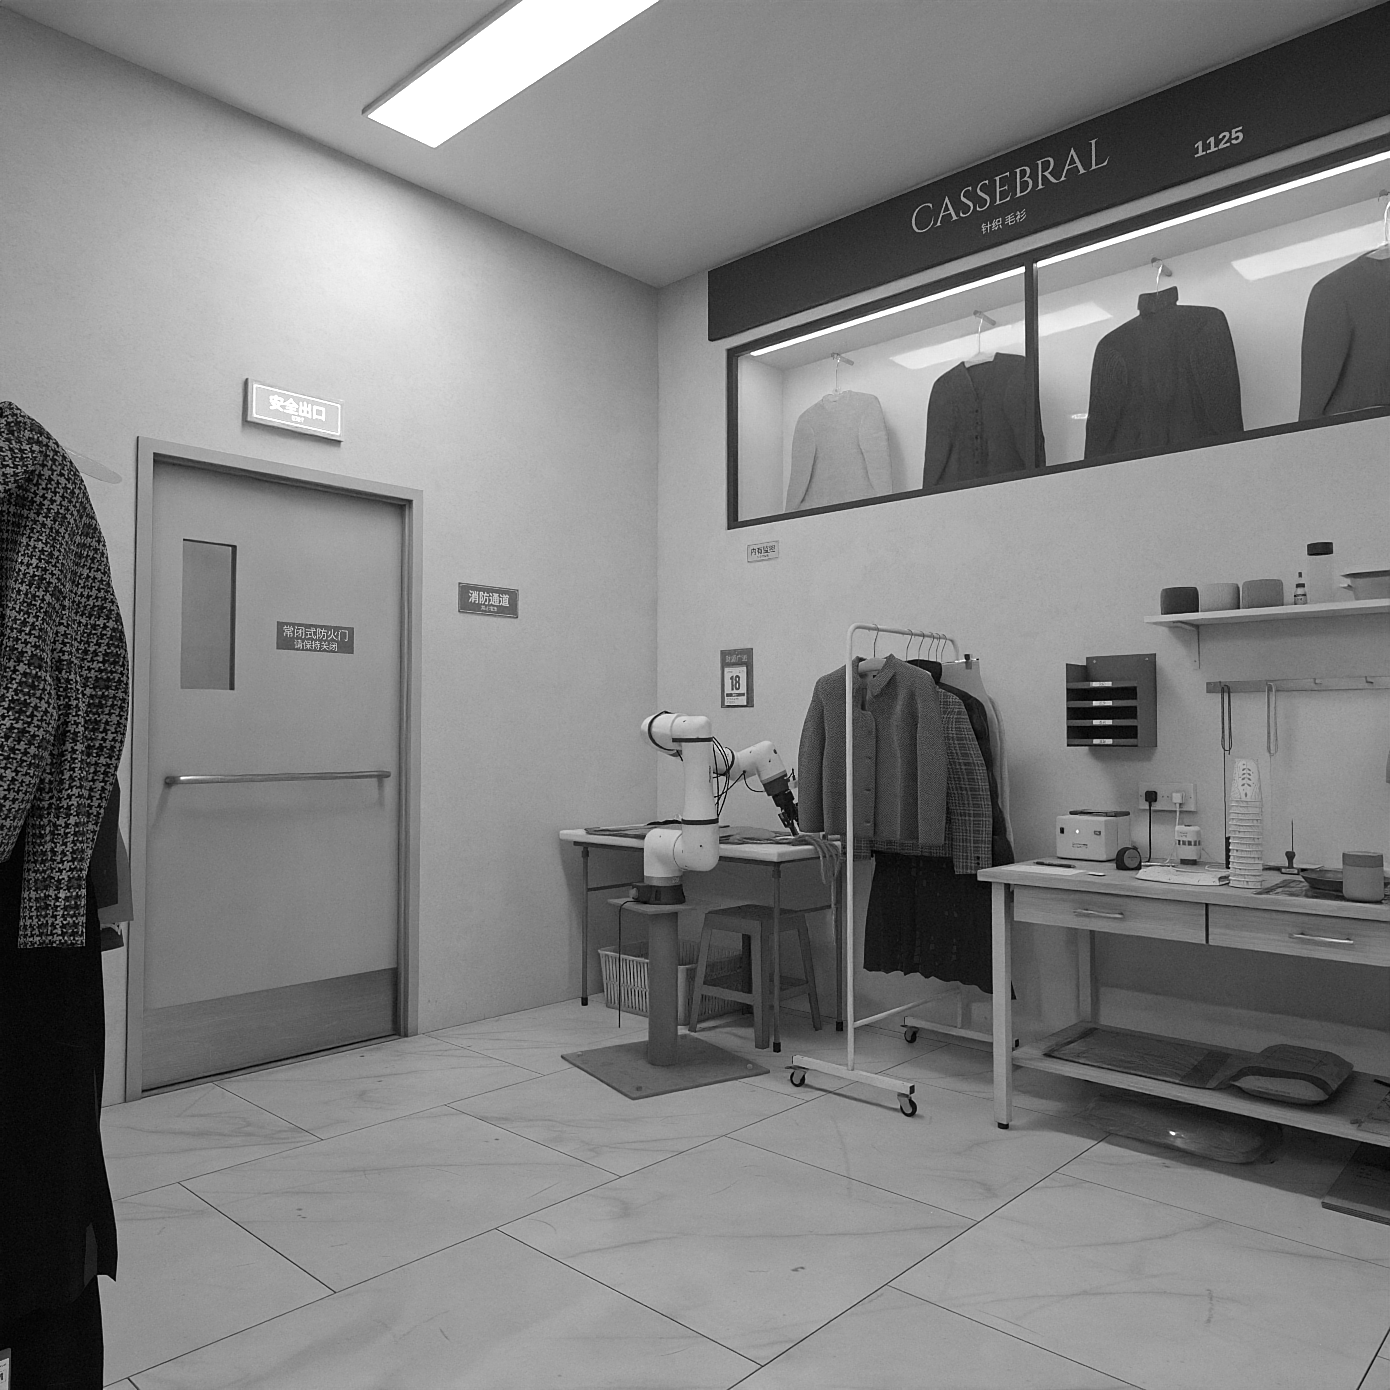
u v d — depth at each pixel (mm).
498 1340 2044
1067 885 2996
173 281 3540
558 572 4706
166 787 3538
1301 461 3272
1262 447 3348
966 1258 2367
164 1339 2047
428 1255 2381
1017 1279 2276
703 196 4317
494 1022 4319
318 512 3950
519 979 4500
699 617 4959
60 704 1272
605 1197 2679
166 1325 2095
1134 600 3605
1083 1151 2979
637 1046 3943
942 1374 1936
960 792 3534
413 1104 3355
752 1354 1998
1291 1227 2518
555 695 4677
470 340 4396
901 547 4230
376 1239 2454
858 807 3540
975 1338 2052
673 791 5043
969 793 3513
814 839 4012
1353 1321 2113
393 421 4127
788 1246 2422
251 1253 2387
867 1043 4027
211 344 3626
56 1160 1390
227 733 3688
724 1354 1998
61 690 1269
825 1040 4067
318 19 3253
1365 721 3140
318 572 3945
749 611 4754
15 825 1230
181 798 3572
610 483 4944
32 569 1237
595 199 4342
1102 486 3689
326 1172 2831
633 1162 2900
